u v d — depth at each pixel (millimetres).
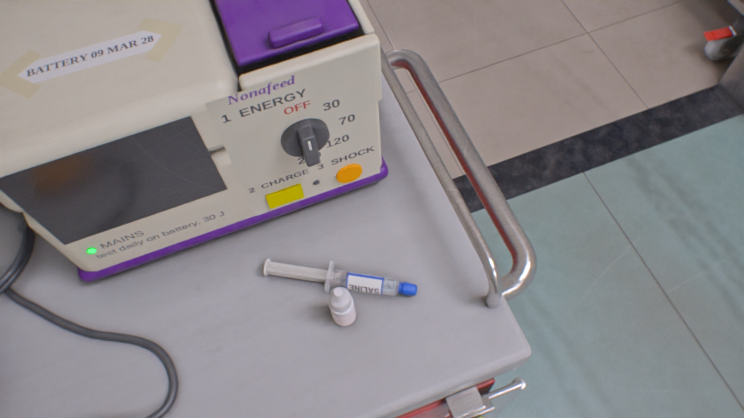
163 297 550
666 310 1449
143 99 408
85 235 486
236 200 523
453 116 703
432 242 559
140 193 466
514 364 508
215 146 454
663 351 1402
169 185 471
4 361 530
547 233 1572
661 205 1590
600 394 1363
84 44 437
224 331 530
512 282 602
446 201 580
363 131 504
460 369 499
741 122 1703
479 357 503
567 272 1515
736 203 1578
